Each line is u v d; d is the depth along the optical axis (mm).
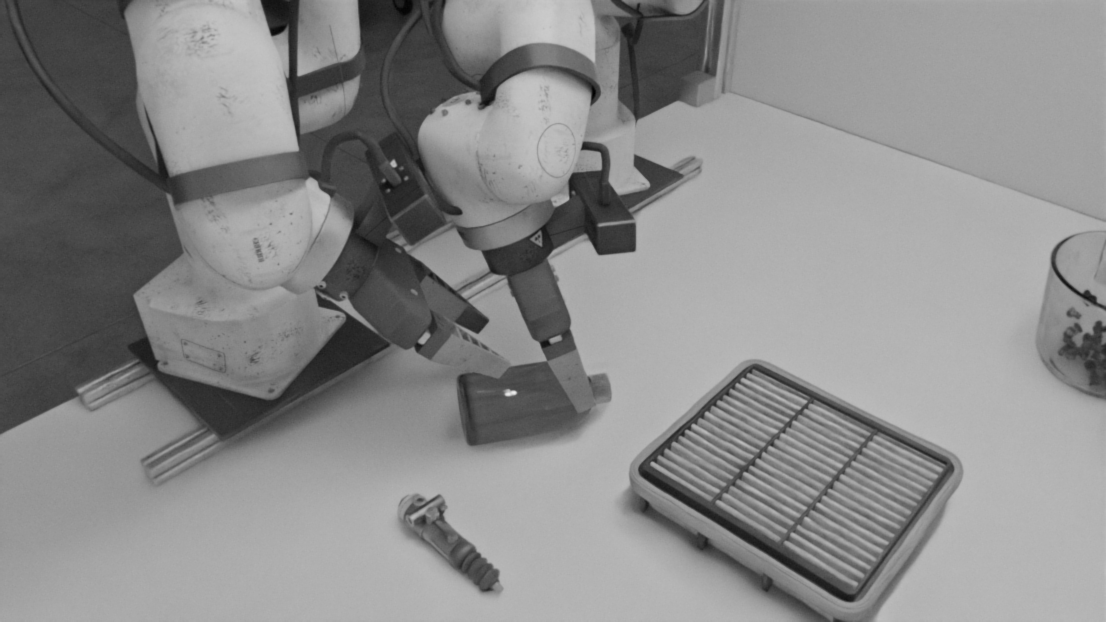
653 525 723
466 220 684
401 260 702
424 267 755
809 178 1165
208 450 783
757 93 1346
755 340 906
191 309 787
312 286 632
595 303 957
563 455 784
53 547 711
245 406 799
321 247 618
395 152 665
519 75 616
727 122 1296
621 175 1075
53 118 3137
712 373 867
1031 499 739
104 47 3660
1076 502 736
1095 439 792
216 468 776
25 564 698
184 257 852
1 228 2567
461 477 765
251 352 798
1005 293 964
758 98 1349
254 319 780
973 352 887
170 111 508
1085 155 1059
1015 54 1065
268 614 661
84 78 3411
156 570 693
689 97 1338
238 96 512
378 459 783
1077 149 1063
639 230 1070
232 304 787
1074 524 719
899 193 1133
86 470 776
